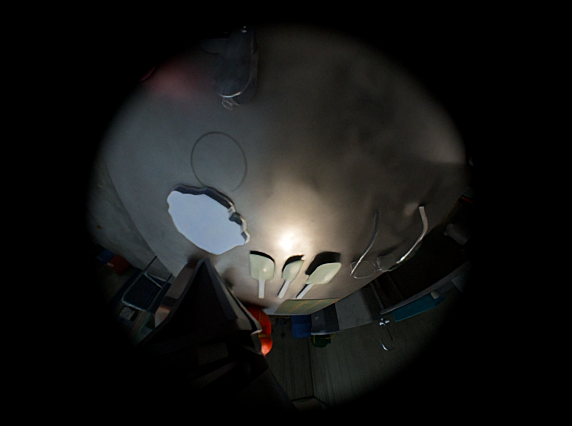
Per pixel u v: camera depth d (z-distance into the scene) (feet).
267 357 5.659
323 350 5.195
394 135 0.257
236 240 0.488
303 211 0.440
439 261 1.946
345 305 3.467
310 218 0.461
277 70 0.182
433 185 0.346
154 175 0.322
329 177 0.359
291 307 1.398
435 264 2.036
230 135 0.278
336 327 3.689
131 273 6.470
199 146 0.287
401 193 0.384
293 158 0.325
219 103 0.222
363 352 3.027
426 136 0.235
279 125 0.269
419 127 0.224
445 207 0.423
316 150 0.309
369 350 2.856
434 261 2.087
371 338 3.067
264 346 0.942
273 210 0.436
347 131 0.270
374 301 2.806
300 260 0.600
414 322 1.987
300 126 0.270
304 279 0.808
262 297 1.035
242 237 0.477
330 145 0.299
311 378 4.711
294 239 0.533
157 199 0.386
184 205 0.375
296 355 6.065
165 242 0.567
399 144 0.271
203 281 0.242
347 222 0.477
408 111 0.204
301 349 6.492
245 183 0.370
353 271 0.587
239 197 0.401
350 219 0.467
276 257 0.619
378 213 0.422
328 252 0.604
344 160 0.323
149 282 6.674
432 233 2.319
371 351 2.761
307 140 0.293
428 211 0.442
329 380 3.580
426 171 0.313
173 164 0.309
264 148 0.306
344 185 0.375
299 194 0.398
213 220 0.421
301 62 0.169
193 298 0.198
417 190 0.370
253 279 0.802
